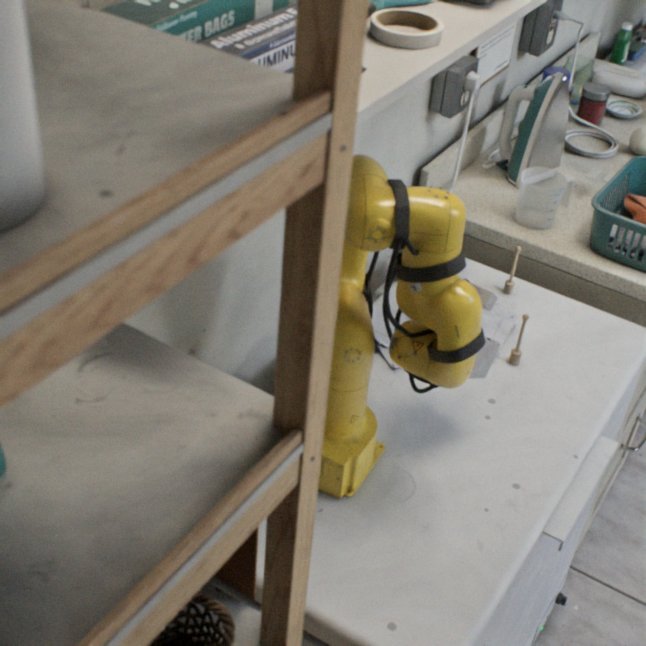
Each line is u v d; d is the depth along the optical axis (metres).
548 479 1.513
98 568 0.771
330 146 0.712
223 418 0.921
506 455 1.548
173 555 0.768
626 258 1.923
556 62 2.577
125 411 0.918
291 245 0.783
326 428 1.433
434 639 1.264
